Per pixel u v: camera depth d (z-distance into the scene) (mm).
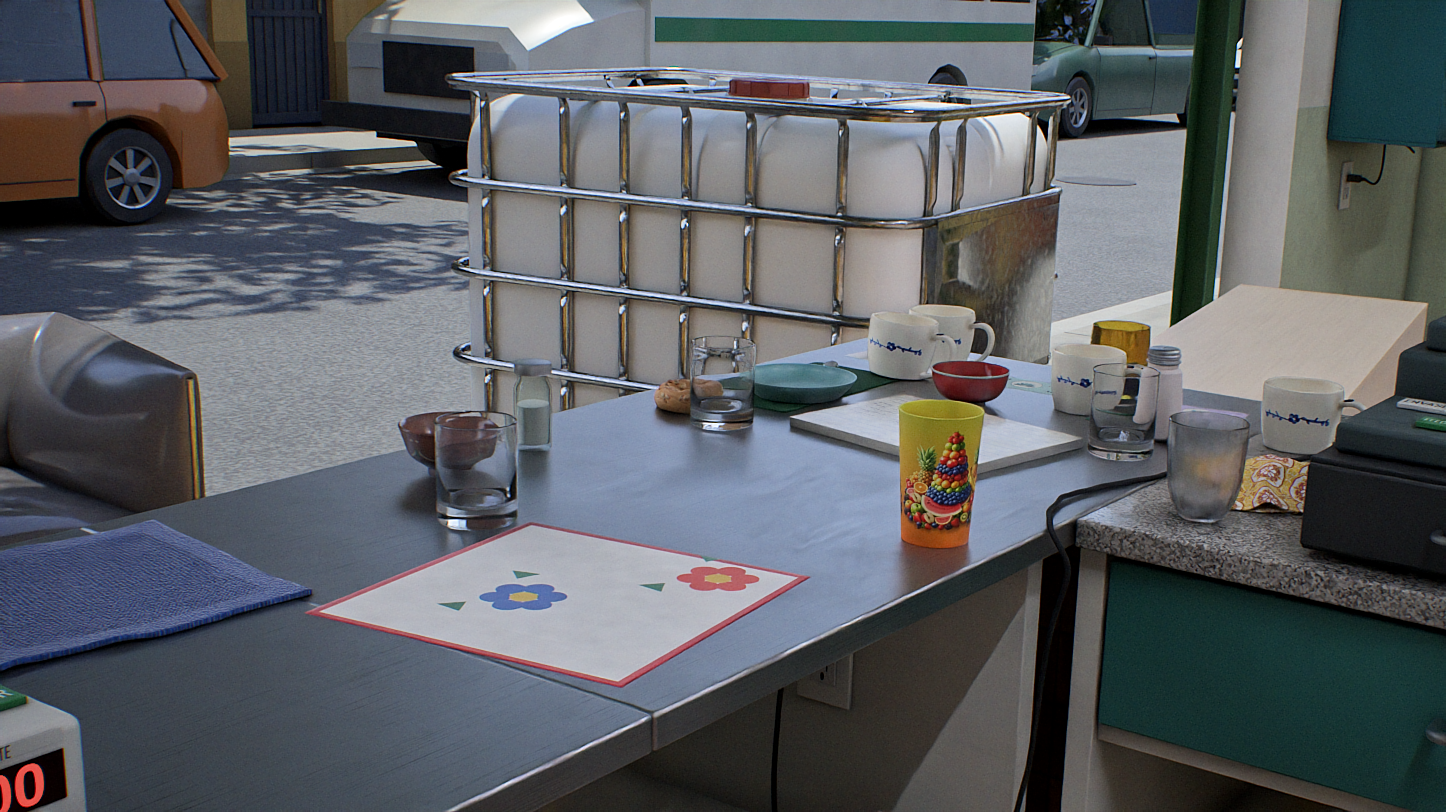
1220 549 1695
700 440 2012
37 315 3552
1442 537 1575
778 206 3799
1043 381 2400
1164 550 1725
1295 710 1702
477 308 4227
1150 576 1760
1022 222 4211
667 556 1600
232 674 1293
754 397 2223
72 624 1365
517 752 1184
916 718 1894
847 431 2032
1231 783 2230
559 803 2051
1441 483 1603
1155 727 1790
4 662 1279
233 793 1108
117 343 3316
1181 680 1763
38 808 995
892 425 2070
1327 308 3573
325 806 1096
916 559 1624
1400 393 1811
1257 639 1709
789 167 3772
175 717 1215
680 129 3921
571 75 4586
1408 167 4843
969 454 1640
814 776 1989
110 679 1275
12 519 3055
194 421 3139
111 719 1208
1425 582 1622
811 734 1979
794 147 3773
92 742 1171
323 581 1497
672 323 3982
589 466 1885
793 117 3839
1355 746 1675
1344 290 4579
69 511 3123
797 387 2172
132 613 1394
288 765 1150
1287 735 1711
